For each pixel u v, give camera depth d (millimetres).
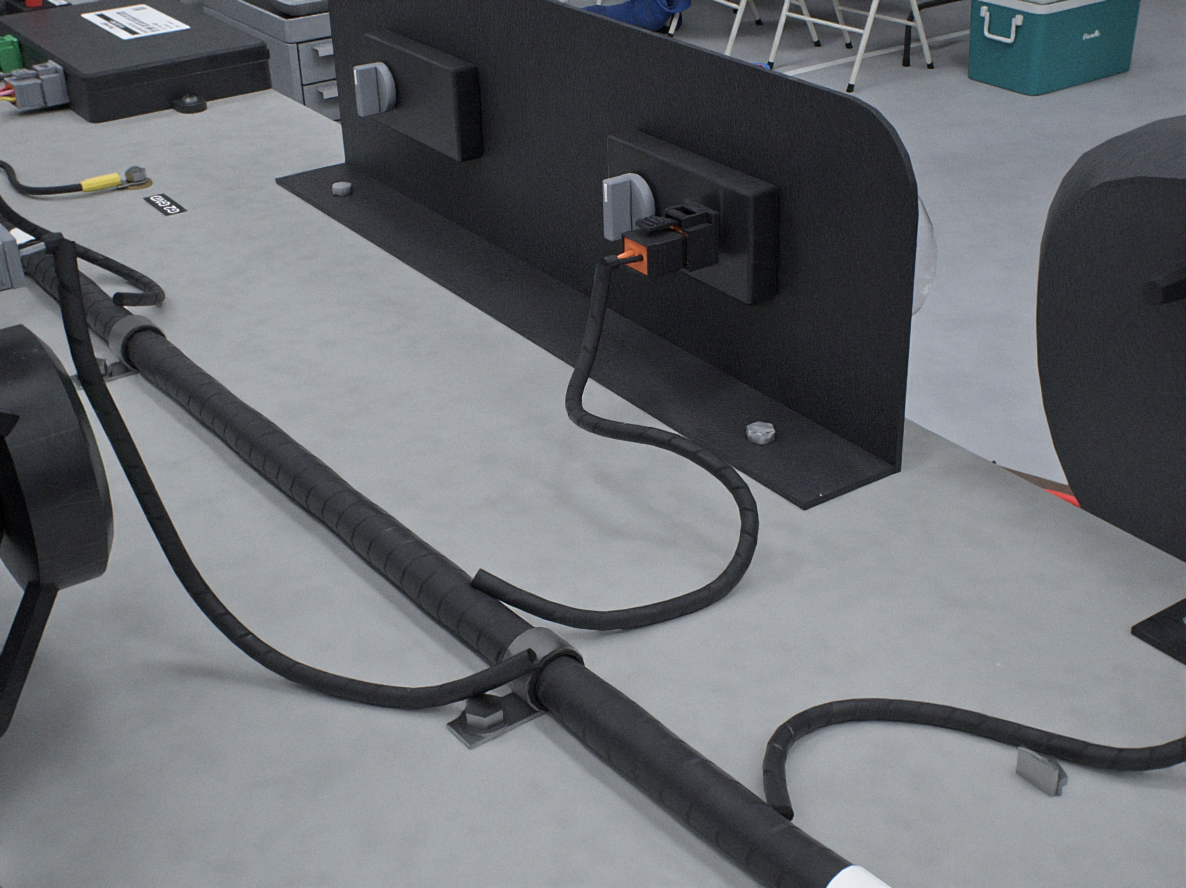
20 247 409
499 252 753
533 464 578
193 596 459
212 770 434
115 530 546
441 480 570
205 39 1017
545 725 446
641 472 570
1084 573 505
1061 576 504
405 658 476
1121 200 487
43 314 712
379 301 713
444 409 618
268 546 534
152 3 1110
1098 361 514
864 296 549
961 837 402
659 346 656
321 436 602
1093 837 401
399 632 488
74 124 965
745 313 610
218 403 592
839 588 502
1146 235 484
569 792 421
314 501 535
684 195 596
